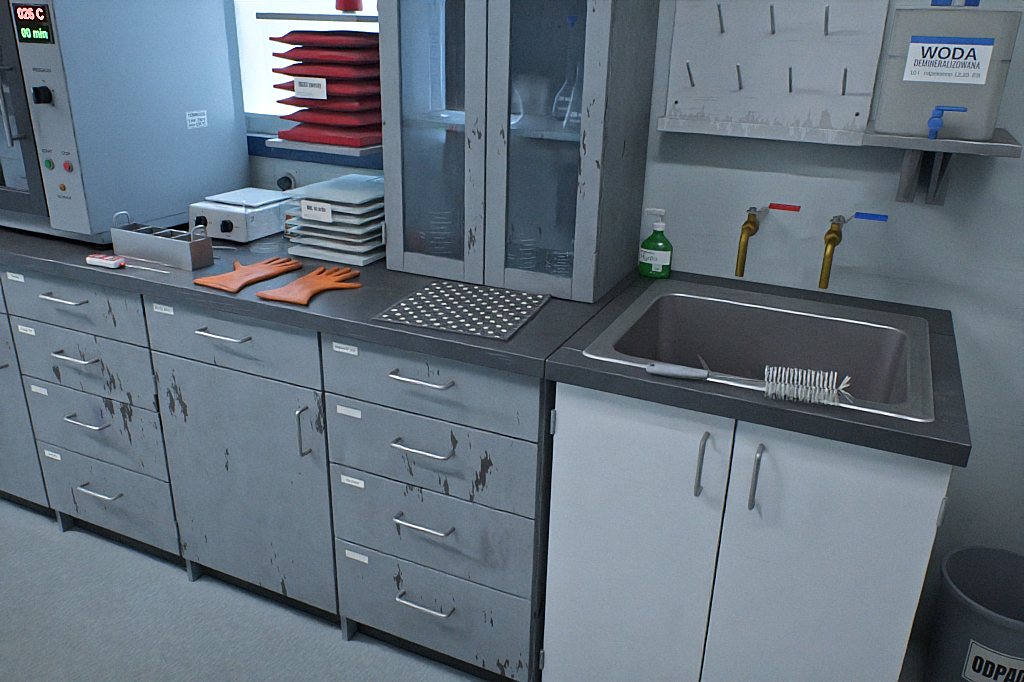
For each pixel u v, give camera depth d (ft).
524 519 5.388
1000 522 6.260
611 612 5.334
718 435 4.600
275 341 5.818
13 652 6.458
